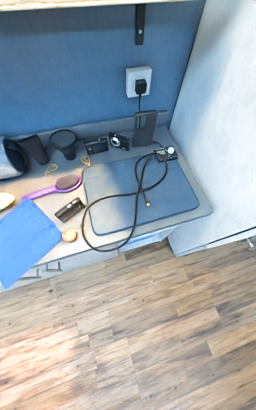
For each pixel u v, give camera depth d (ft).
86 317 3.738
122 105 2.112
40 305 3.810
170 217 1.863
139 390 3.239
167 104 2.303
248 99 1.295
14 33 1.287
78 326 3.659
